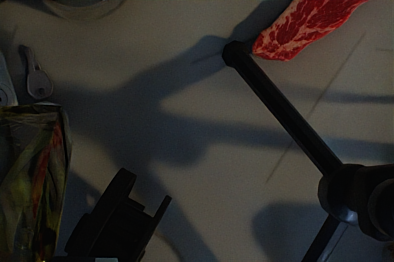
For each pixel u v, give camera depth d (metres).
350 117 0.567
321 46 0.568
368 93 0.567
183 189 0.568
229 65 0.561
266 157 0.567
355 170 0.471
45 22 0.571
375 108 0.567
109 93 0.569
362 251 0.566
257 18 0.569
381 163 0.566
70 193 0.569
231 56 0.557
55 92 0.570
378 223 0.360
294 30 0.559
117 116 0.569
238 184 0.567
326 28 0.557
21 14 0.571
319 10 0.558
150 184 0.568
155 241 0.567
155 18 0.570
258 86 0.538
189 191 0.568
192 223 0.567
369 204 0.373
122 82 0.569
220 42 0.569
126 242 0.486
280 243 0.566
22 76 0.570
